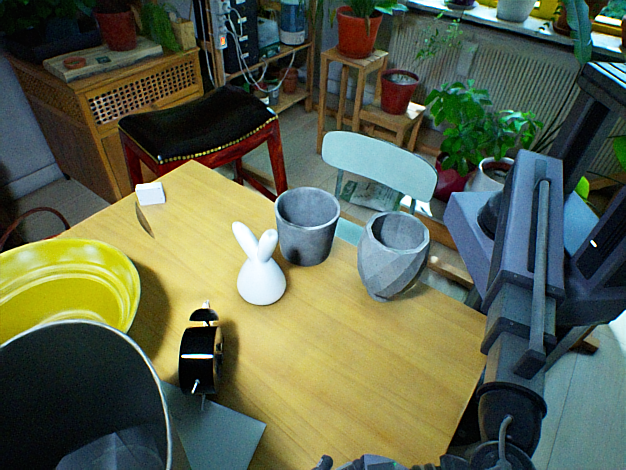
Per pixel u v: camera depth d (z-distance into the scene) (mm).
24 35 1748
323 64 2124
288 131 2712
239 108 1406
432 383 676
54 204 2072
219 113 1386
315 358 700
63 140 1904
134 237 891
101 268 711
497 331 544
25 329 690
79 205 2075
